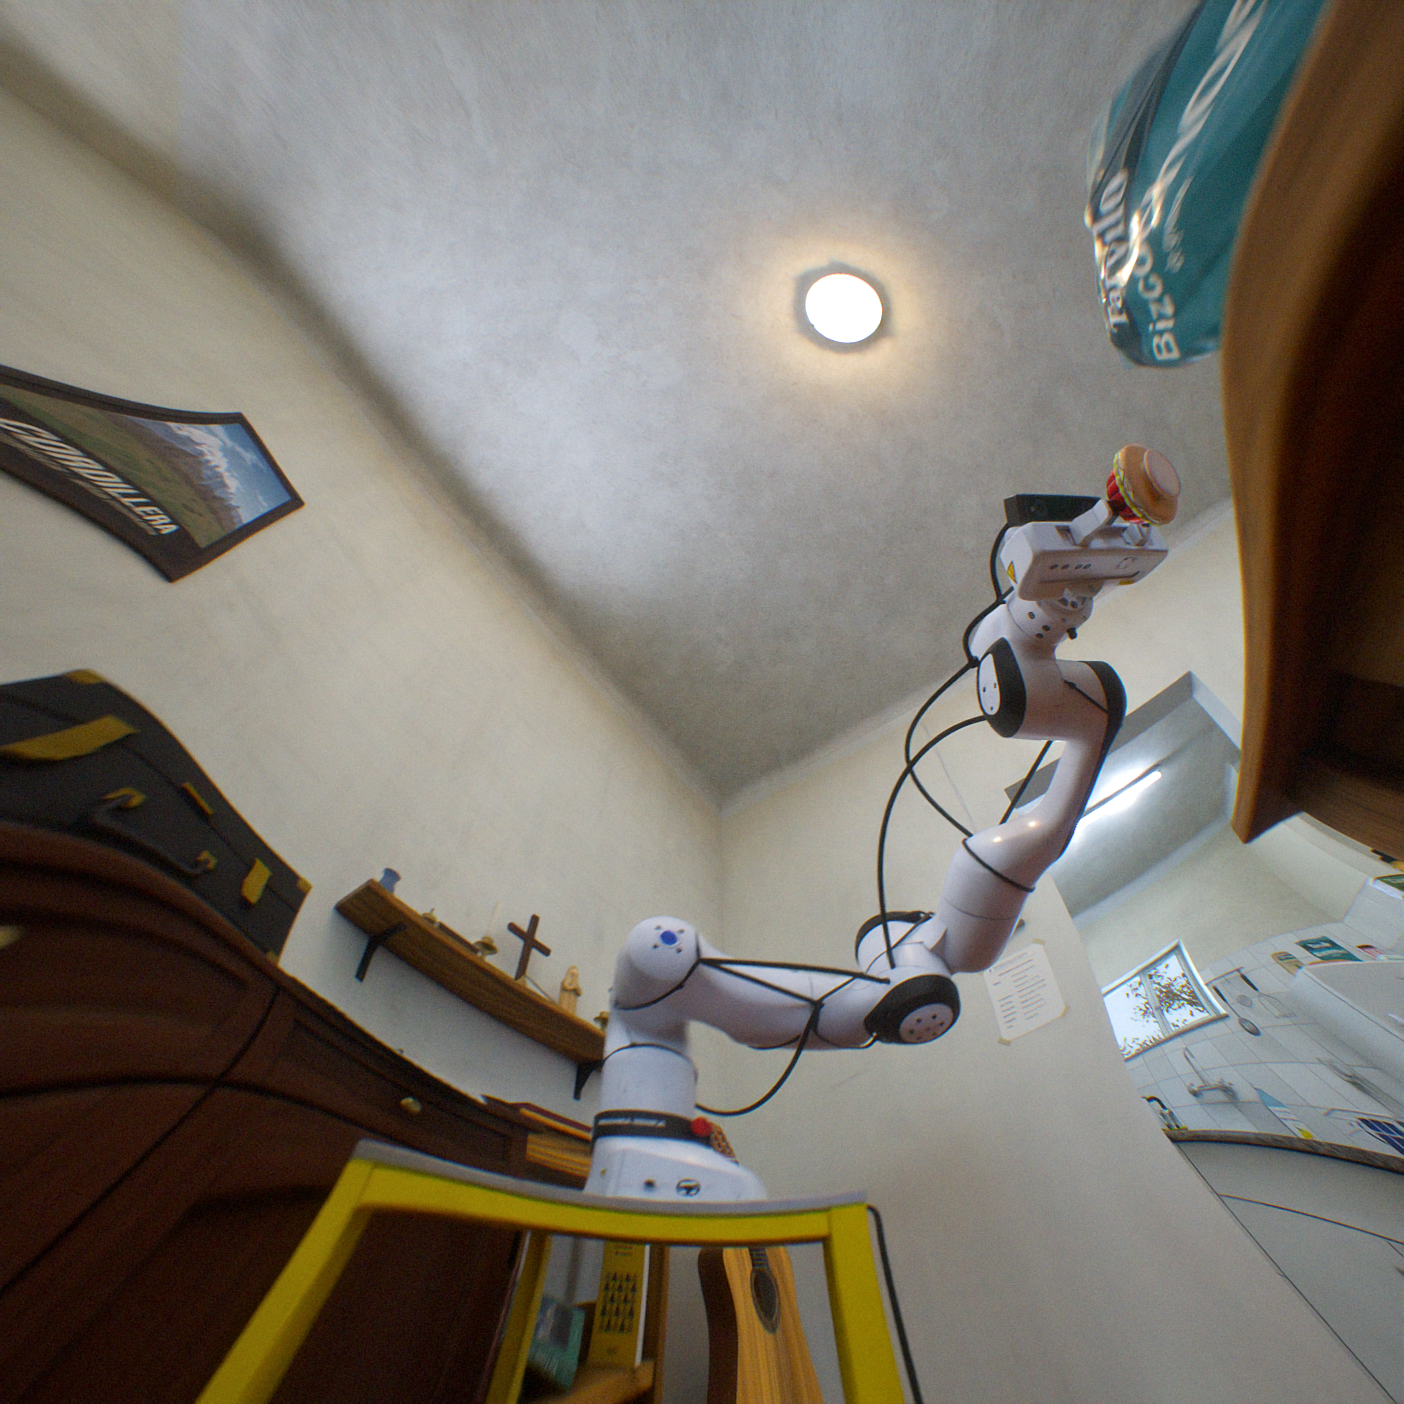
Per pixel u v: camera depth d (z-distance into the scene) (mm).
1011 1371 800
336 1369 381
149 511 878
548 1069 1268
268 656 1143
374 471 1869
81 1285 326
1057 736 581
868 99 1346
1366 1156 1756
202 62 1311
